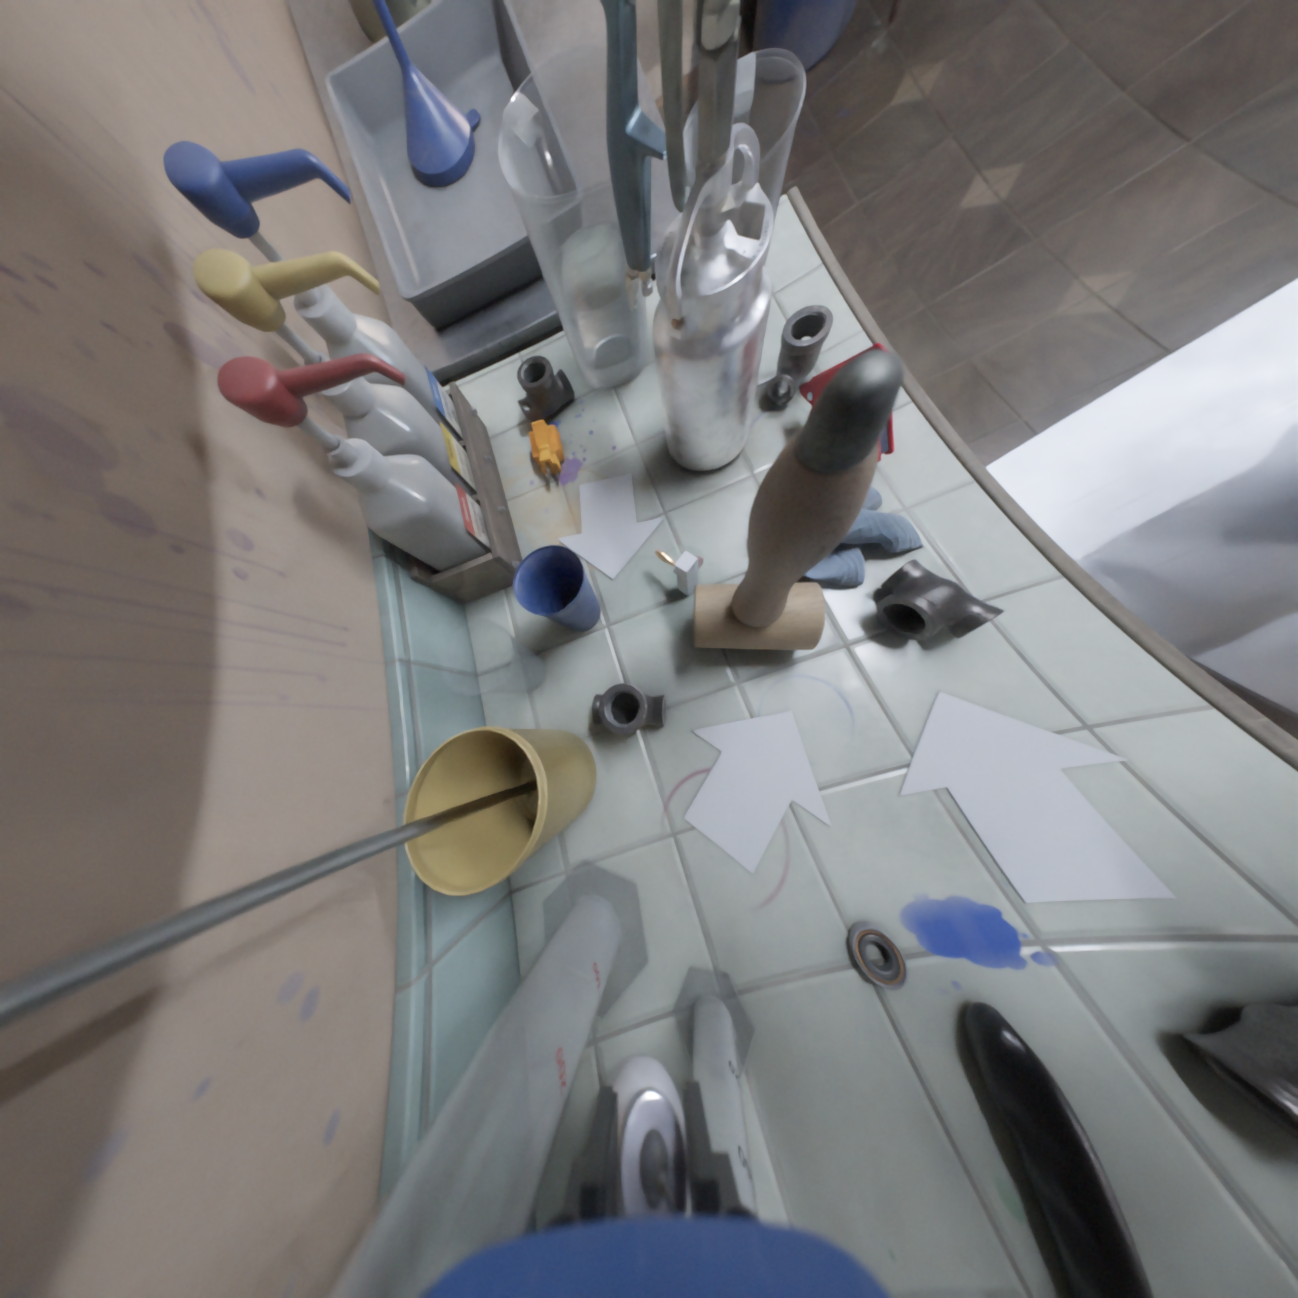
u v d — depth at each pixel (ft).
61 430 0.648
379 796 0.818
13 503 0.578
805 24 5.471
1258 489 1.174
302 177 0.883
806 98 5.640
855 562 1.047
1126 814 0.870
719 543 1.211
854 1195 0.813
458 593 1.268
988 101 4.985
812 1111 0.840
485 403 1.597
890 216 4.928
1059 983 0.826
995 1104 0.807
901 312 4.574
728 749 1.028
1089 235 4.337
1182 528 1.174
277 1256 0.587
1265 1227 0.759
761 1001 0.887
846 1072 0.842
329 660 0.823
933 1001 0.843
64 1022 0.483
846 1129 0.828
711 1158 0.382
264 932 0.608
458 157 1.840
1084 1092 0.797
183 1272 0.528
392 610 0.997
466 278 1.576
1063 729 0.918
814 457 0.385
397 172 1.956
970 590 1.028
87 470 0.645
